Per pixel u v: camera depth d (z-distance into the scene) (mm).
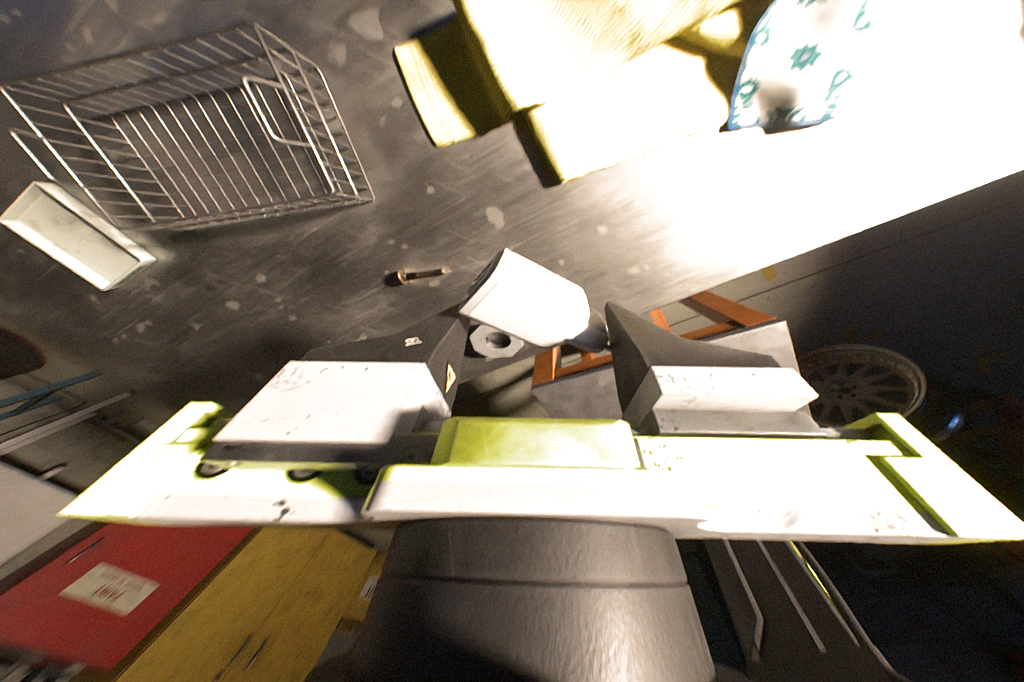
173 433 75
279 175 331
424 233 354
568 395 464
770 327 390
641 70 269
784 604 210
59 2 271
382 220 349
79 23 277
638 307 384
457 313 122
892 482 66
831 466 69
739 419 79
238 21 271
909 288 1204
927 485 64
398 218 347
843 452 72
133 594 1421
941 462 69
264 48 227
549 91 271
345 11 263
